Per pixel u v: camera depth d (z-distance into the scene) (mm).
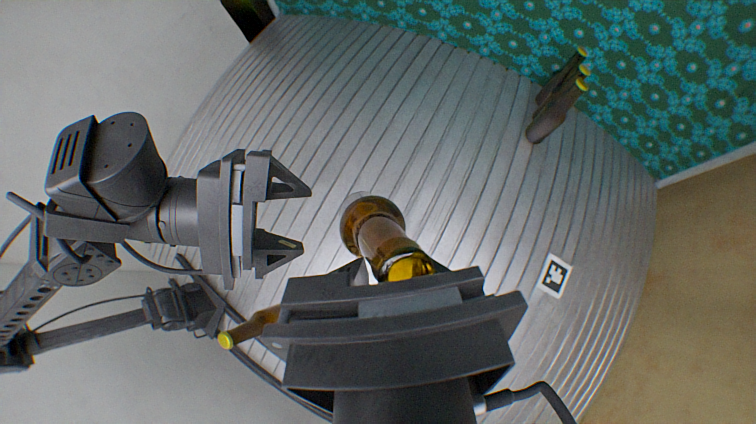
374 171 524
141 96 449
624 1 135
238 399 536
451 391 59
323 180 535
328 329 76
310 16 682
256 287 507
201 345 654
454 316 71
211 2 457
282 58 642
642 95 269
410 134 532
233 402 509
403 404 54
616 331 364
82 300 307
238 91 639
